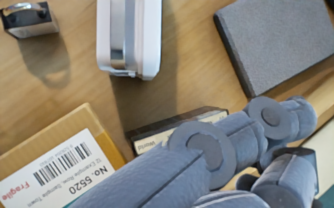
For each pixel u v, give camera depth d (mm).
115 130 350
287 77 378
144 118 357
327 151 300
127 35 247
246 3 358
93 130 285
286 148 130
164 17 357
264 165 137
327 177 268
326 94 367
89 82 340
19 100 323
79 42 335
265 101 110
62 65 331
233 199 77
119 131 351
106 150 289
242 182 168
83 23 334
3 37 315
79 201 73
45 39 326
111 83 346
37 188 274
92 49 338
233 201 76
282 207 79
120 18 215
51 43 327
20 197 271
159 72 359
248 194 81
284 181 91
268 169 106
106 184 75
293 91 406
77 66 335
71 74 334
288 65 377
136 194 70
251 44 363
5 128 321
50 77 329
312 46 384
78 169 283
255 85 367
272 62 371
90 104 341
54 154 276
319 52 387
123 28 216
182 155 83
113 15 215
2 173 268
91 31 337
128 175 76
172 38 361
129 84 351
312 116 116
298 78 407
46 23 283
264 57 368
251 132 99
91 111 286
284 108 114
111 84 346
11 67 319
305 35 381
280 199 81
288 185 90
